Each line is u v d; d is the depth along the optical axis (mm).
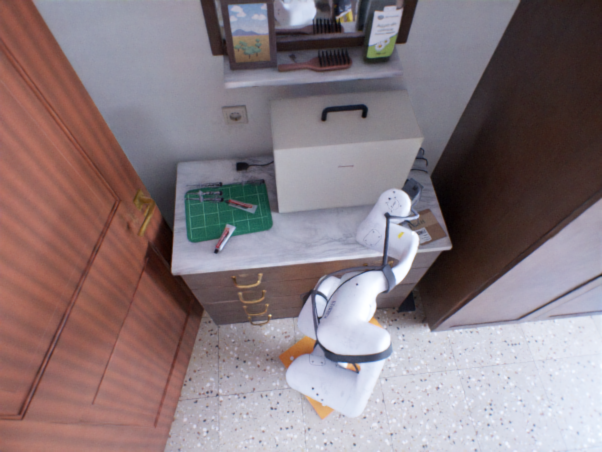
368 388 742
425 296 1959
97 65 1097
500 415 1839
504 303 1607
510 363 1951
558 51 934
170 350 1665
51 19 971
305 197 1300
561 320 2056
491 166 1264
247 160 1483
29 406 844
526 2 1030
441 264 1728
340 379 770
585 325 2044
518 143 1116
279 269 1363
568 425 1820
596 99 839
